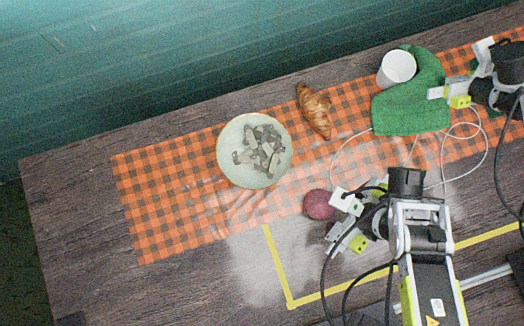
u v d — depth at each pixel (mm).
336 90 1057
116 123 1546
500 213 999
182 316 956
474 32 1088
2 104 1127
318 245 986
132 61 1137
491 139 1033
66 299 963
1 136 1321
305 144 1030
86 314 957
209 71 1378
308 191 1009
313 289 967
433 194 1008
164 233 991
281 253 982
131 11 920
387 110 1027
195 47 1180
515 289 966
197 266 977
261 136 968
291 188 1011
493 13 1098
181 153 1027
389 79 975
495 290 966
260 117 983
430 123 1029
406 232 607
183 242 987
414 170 680
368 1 1267
